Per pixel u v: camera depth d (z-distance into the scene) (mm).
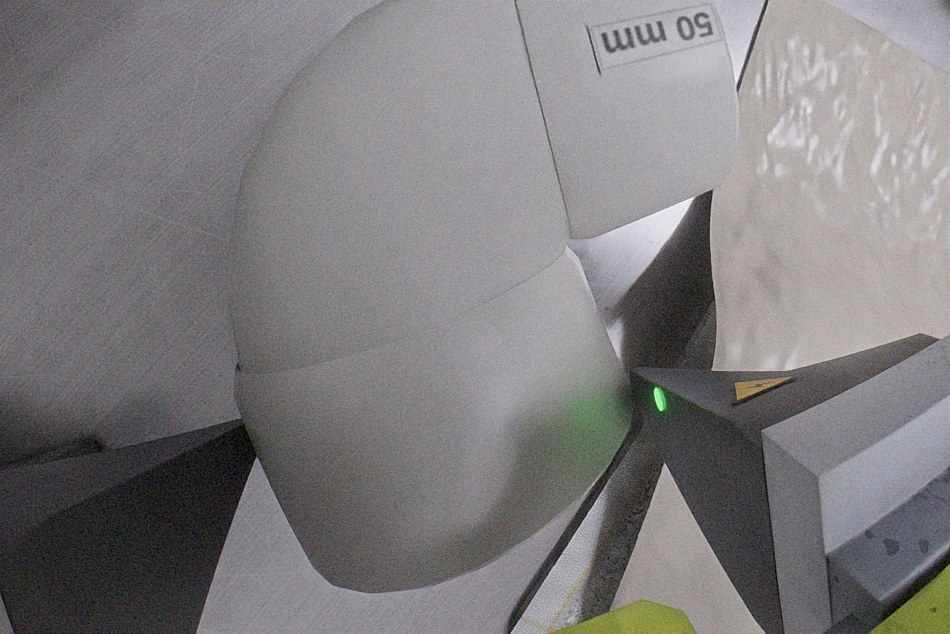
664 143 86
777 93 177
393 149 57
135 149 62
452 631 59
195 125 73
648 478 103
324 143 53
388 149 57
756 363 101
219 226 70
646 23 86
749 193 152
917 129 212
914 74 224
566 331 70
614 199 83
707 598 75
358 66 61
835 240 159
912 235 187
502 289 64
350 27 68
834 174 178
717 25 94
